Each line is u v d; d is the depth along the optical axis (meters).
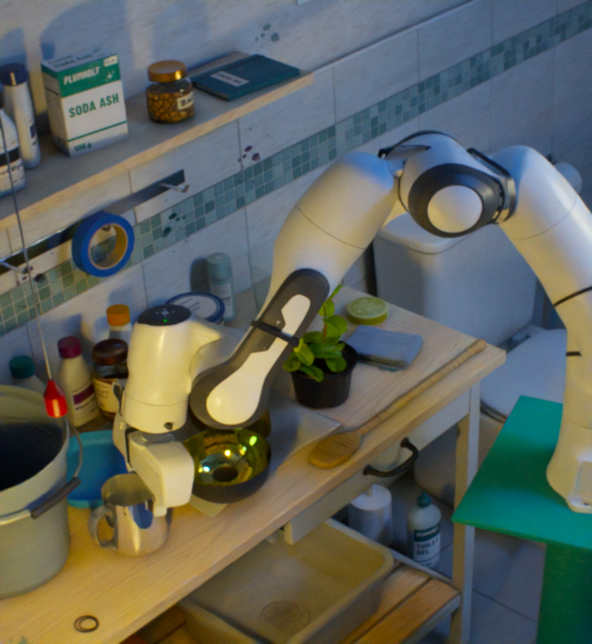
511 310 3.092
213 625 2.551
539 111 3.201
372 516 3.098
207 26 2.310
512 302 3.080
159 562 2.021
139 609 1.940
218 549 2.039
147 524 1.997
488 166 1.798
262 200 2.585
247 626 2.716
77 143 2.057
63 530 1.981
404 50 2.725
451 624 2.857
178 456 1.920
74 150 2.059
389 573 2.834
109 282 2.367
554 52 3.150
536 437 2.221
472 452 2.553
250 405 1.820
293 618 2.729
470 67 2.919
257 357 1.803
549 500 2.091
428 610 2.731
